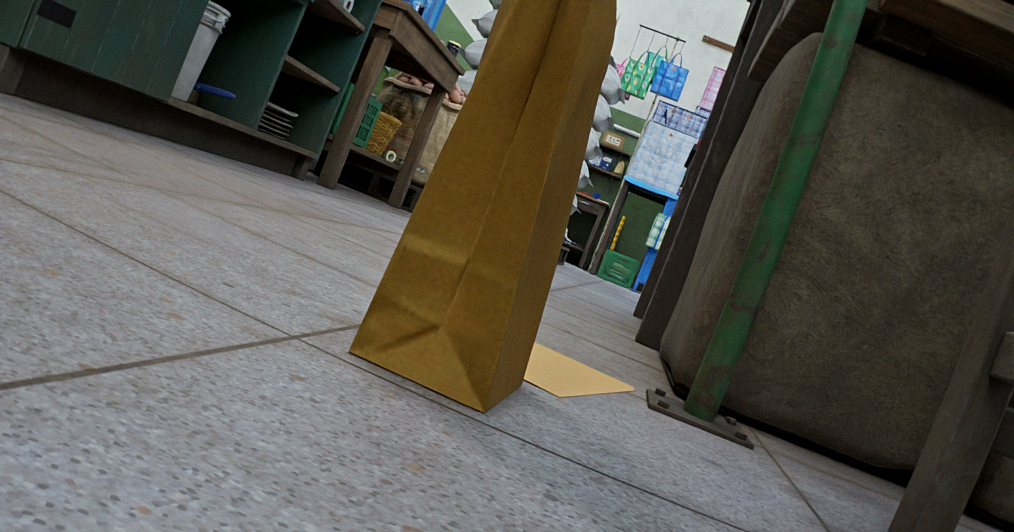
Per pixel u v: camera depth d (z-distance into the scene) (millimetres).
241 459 300
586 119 621
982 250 952
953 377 567
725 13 9077
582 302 2337
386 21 3124
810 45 1008
